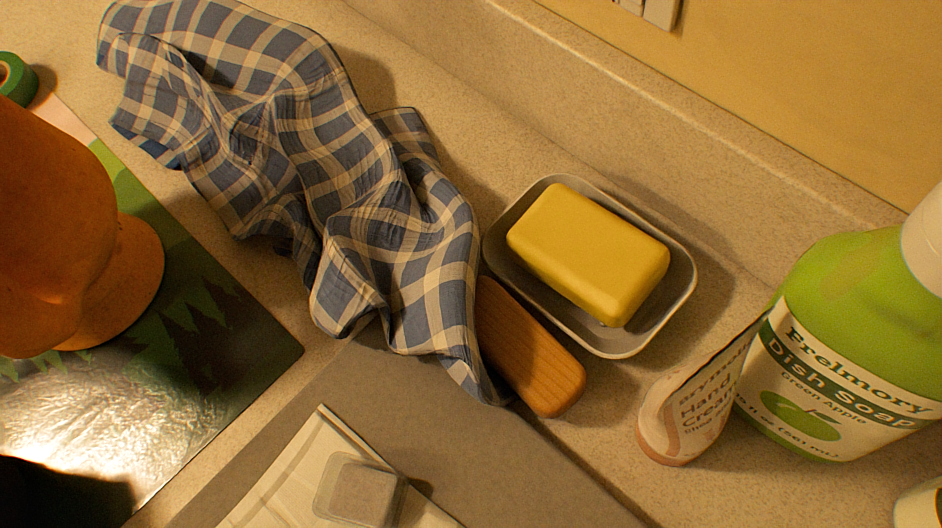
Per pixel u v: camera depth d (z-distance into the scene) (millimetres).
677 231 430
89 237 379
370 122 446
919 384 236
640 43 359
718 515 352
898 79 265
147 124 507
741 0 292
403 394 389
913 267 201
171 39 511
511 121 485
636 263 374
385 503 345
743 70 320
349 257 383
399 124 480
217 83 482
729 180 357
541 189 435
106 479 399
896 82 266
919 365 229
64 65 568
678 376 293
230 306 442
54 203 360
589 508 349
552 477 359
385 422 383
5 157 337
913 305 211
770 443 365
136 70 504
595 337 397
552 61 398
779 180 329
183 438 405
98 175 392
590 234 385
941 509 293
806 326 257
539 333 373
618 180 443
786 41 290
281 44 479
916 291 208
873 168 306
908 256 203
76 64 566
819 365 268
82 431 414
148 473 397
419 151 450
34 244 356
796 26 281
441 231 408
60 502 396
